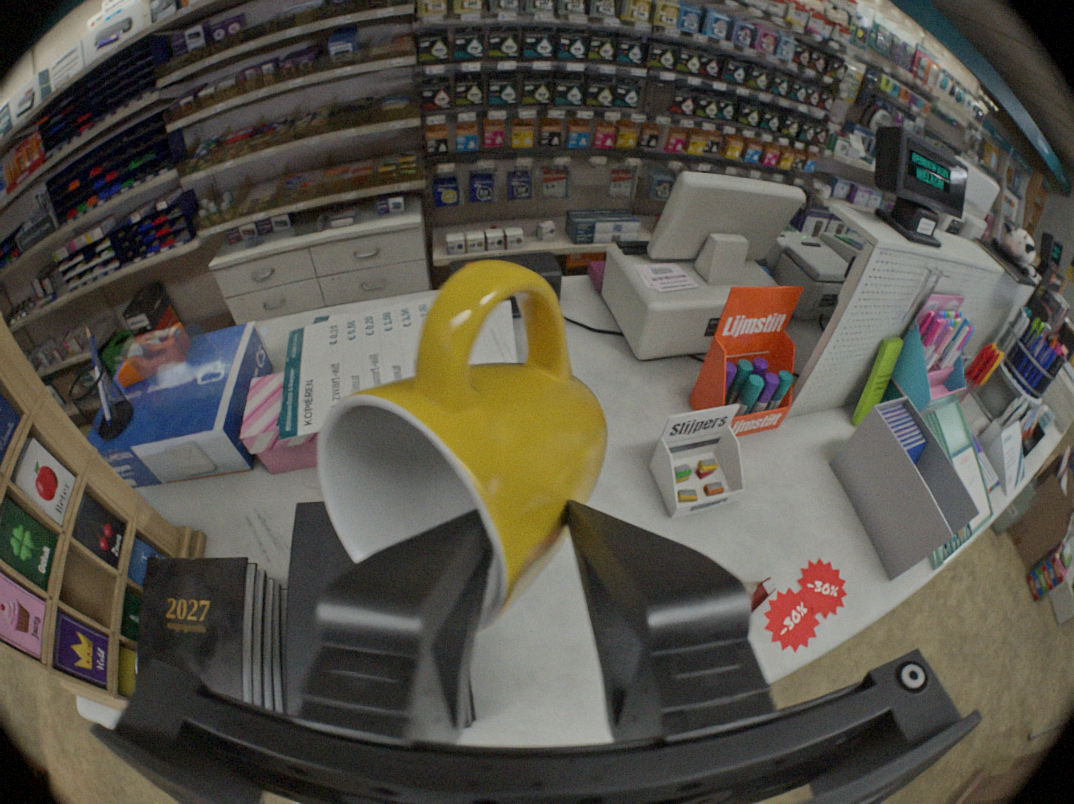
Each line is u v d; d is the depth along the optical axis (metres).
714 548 0.500
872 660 1.157
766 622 0.430
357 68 1.143
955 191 0.364
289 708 0.253
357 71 1.153
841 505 0.533
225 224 1.419
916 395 0.531
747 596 0.066
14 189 0.699
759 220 0.618
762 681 0.054
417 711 0.057
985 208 0.532
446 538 0.100
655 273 0.682
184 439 0.468
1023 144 1.725
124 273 1.328
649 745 0.051
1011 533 1.389
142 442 0.449
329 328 0.579
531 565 0.123
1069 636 0.767
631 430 0.623
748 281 0.696
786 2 1.111
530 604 0.455
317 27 0.972
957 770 0.650
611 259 0.741
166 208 1.261
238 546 0.470
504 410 0.132
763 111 1.567
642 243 0.741
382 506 0.174
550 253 0.773
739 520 0.525
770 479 0.567
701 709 0.053
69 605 0.210
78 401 0.374
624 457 0.592
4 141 0.486
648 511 0.536
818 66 1.375
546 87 1.401
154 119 0.995
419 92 1.474
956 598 1.246
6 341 0.159
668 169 1.780
